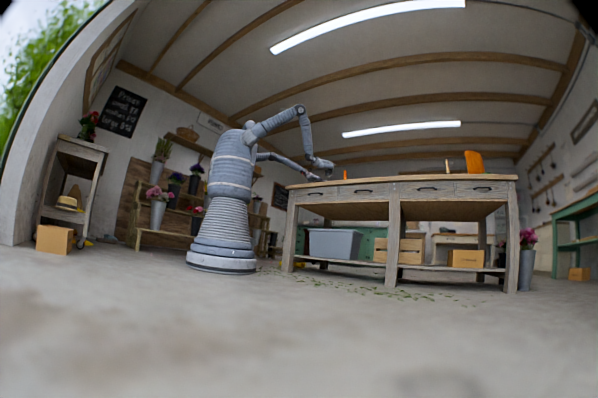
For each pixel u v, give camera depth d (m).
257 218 4.436
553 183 1.369
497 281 1.522
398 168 4.598
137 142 2.251
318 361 0.363
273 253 3.988
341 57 1.996
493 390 0.151
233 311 0.630
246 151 1.559
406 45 1.538
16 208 0.375
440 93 2.096
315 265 3.370
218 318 0.542
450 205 1.348
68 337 0.181
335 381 0.288
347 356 0.386
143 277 0.804
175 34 1.446
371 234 4.211
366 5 1.160
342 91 2.659
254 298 0.844
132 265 1.000
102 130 1.765
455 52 1.308
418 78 1.996
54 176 1.006
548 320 0.282
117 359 0.209
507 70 1.081
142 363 0.231
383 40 1.574
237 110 3.380
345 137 4.008
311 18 1.458
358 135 3.845
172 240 2.834
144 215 2.445
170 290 0.717
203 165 3.271
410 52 1.620
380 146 3.929
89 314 0.299
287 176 5.339
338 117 3.356
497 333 0.362
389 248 1.471
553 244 1.127
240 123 3.831
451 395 0.188
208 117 3.244
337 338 0.490
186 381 0.229
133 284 0.652
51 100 0.444
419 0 0.863
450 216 1.686
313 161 1.699
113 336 0.268
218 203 1.516
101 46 0.700
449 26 1.021
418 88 2.182
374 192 1.613
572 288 0.470
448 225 3.730
